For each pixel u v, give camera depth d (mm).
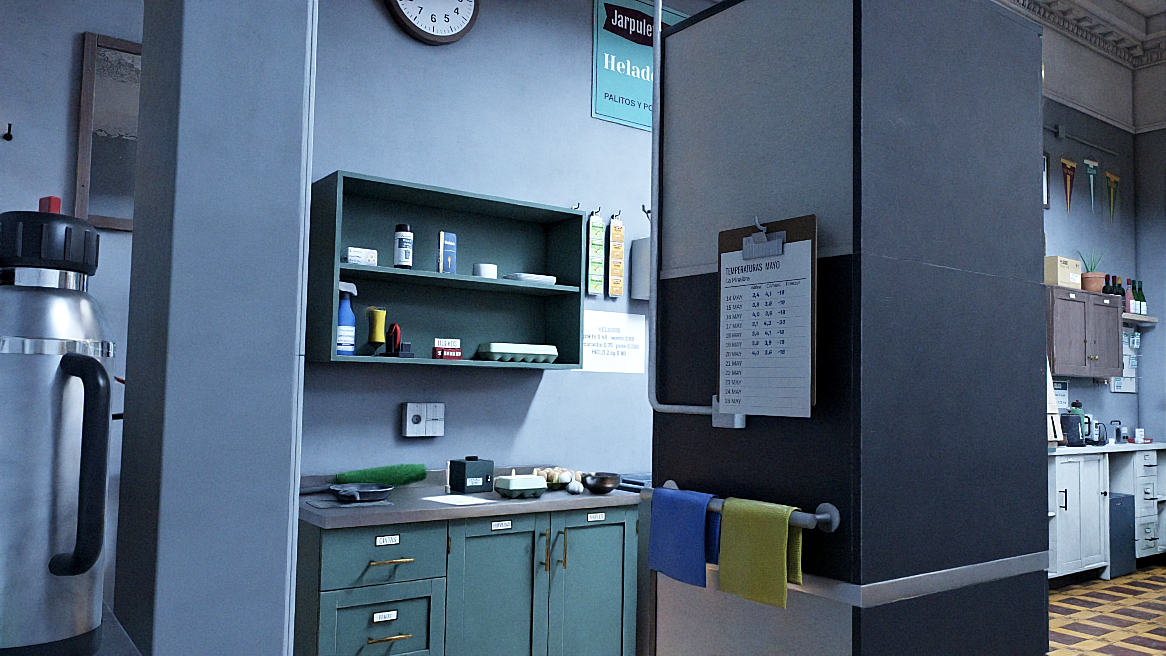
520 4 3581
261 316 1323
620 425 3808
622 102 3870
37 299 567
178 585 1242
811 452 1495
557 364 3309
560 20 3697
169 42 1342
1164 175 6791
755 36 1657
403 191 3051
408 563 2636
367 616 2563
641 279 3818
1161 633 4585
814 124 1531
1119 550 6032
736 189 1677
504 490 2938
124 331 2682
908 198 1517
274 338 1333
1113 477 6342
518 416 3504
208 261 1281
